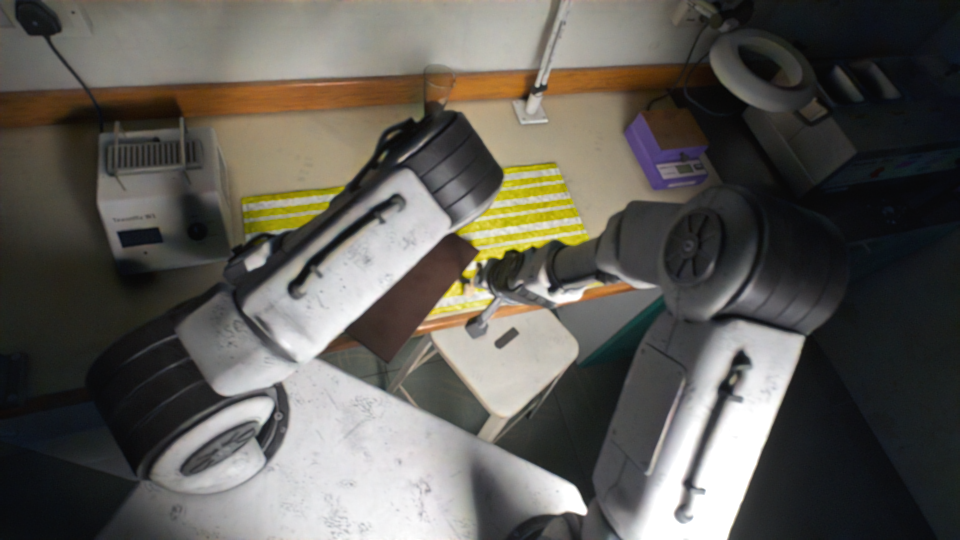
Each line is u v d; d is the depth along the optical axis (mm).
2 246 814
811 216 310
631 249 404
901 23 1437
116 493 1414
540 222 1051
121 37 851
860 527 1803
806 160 1197
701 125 1315
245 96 1000
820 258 294
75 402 745
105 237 855
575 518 384
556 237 1041
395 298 884
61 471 1412
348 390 523
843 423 1982
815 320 307
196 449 353
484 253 987
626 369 1917
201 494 454
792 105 693
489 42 1080
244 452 428
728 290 293
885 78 1246
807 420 1968
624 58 1241
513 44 1104
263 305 363
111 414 349
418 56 1059
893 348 1774
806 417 1974
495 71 1149
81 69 879
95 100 906
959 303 1571
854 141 1102
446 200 417
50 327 771
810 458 1893
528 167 1118
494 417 1104
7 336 753
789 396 2004
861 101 1171
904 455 1795
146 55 891
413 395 1709
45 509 1365
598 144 1204
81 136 937
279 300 369
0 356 697
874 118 1160
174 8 834
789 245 288
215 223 830
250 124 1028
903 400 1770
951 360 1615
